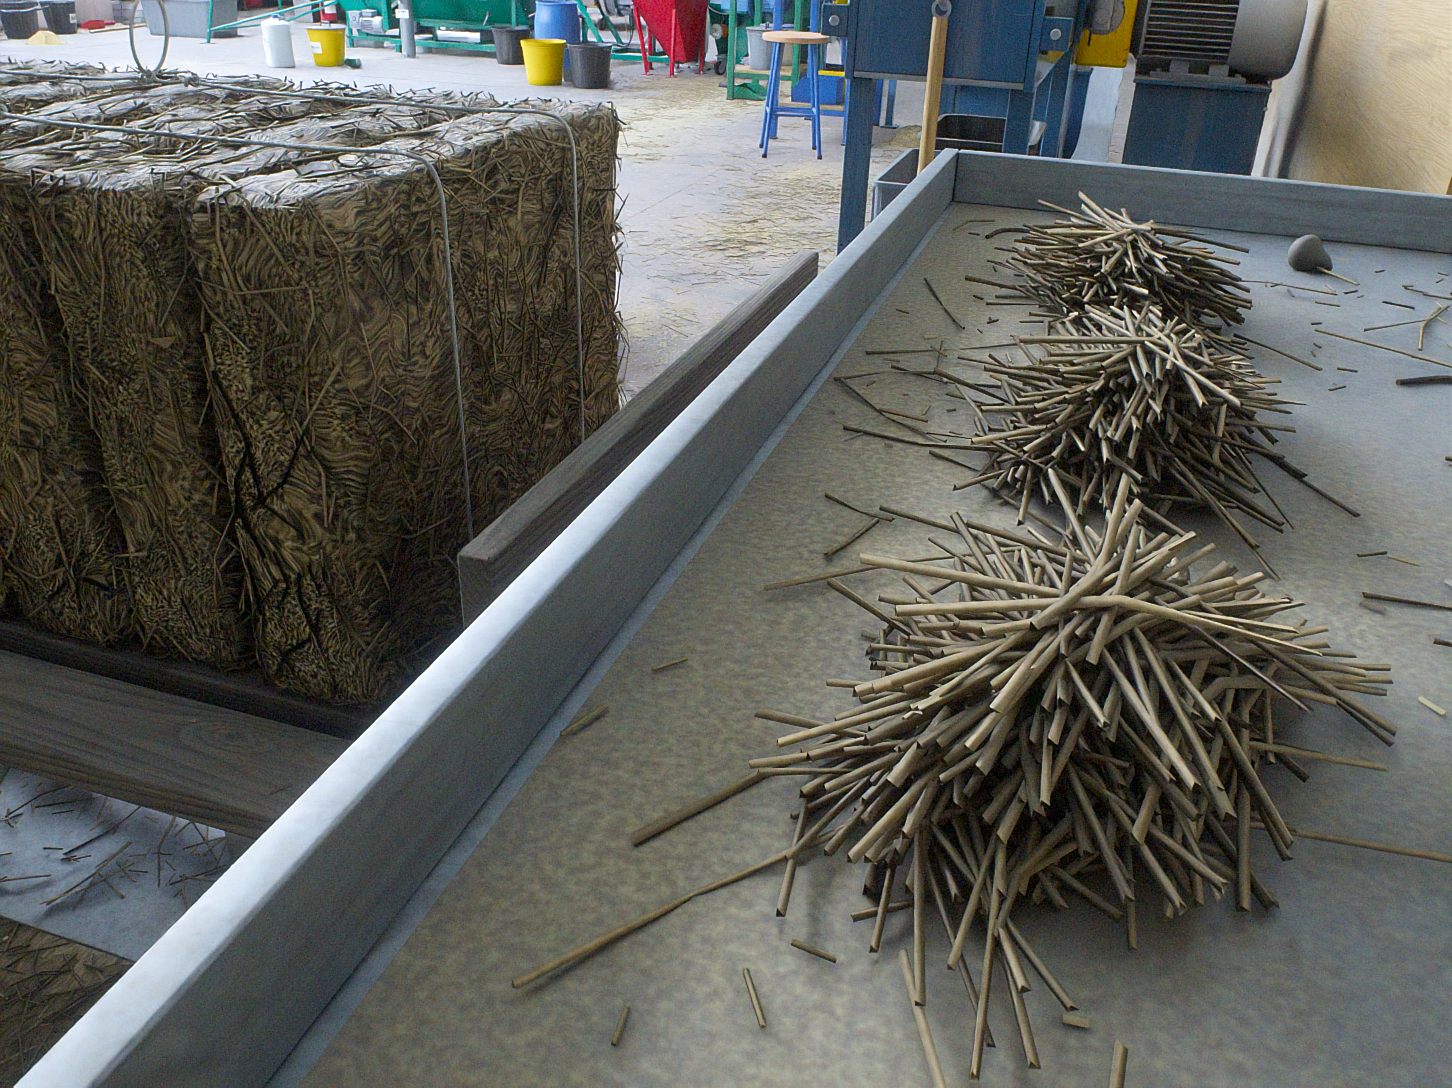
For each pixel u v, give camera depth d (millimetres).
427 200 748
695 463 460
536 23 8007
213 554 795
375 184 714
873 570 454
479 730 316
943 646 346
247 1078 240
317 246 658
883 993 275
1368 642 419
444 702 296
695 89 7752
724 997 272
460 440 831
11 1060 1142
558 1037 261
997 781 312
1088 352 545
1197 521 501
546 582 350
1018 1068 257
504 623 329
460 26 9125
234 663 844
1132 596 348
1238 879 297
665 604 427
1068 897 304
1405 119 2417
